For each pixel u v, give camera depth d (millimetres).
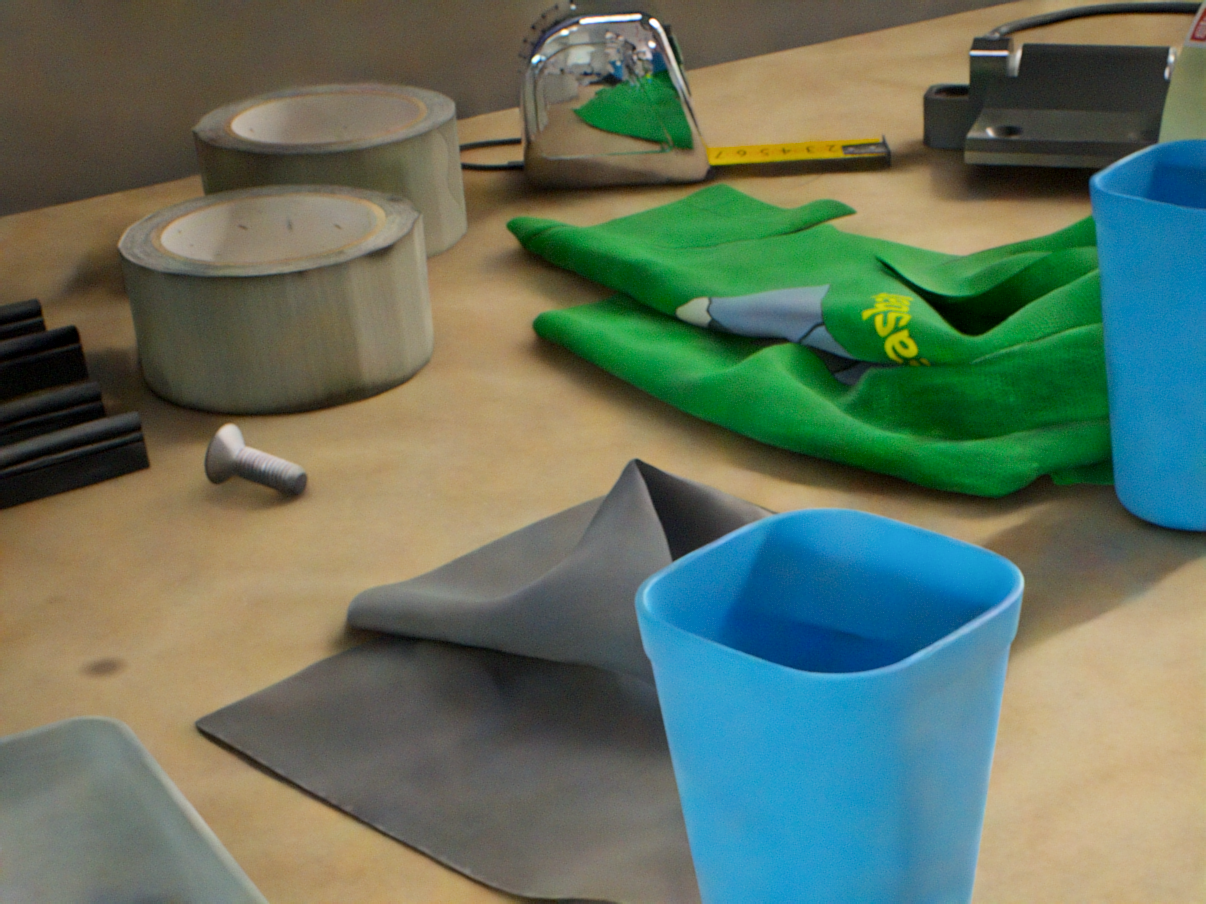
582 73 976
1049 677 621
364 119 970
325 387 797
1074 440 714
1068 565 678
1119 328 664
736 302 818
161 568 698
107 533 721
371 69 1089
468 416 791
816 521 475
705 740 442
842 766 427
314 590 682
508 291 898
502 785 579
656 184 1008
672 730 450
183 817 533
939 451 718
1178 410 665
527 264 924
